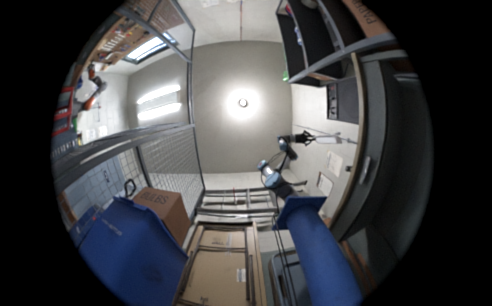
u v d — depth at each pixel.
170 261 0.273
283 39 0.917
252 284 0.393
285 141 0.798
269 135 2.213
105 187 1.102
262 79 1.883
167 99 1.852
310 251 0.239
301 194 1.597
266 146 2.279
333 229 0.481
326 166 1.183
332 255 0.180
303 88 1.503
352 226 0.346
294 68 1.049
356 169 0.371
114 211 0.224
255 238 0.843
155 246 0.238
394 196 0.232
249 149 2.294
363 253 0.321
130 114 1.961
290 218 0.420
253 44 1.633
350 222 0.359
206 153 2.308
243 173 2.411
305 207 0.414
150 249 0.210
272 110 2.067
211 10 0.676
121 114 1.733
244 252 0.678
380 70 0.126
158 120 2.065
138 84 1.744
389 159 0.229
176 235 0.415
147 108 1.872
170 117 2.061
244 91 1.957
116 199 0.274
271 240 0.948
